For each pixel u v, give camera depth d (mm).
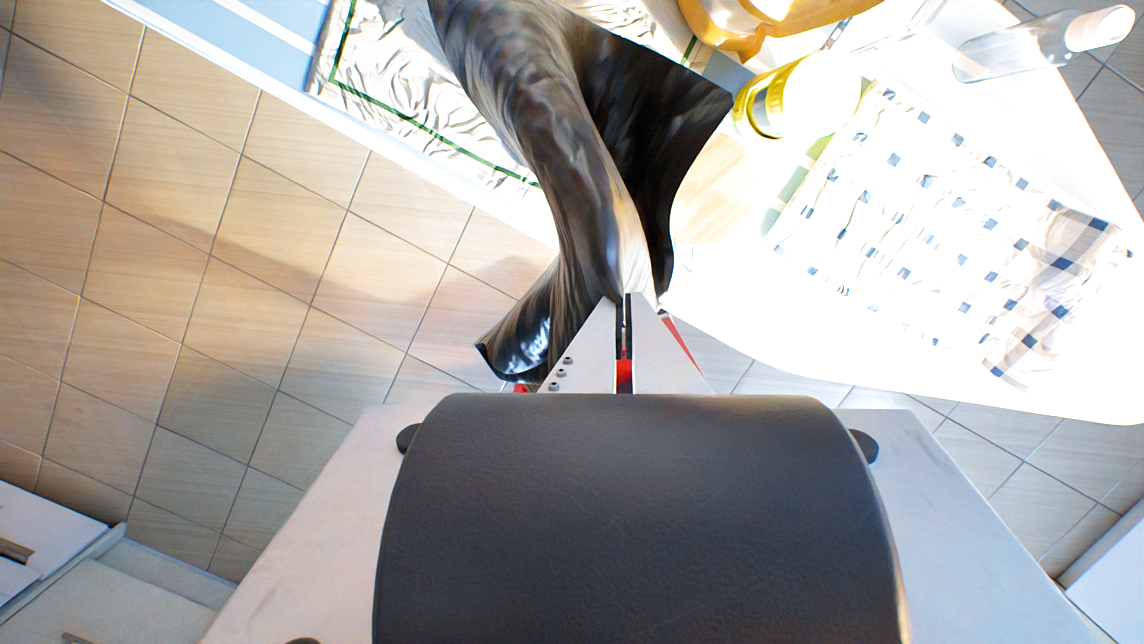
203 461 1635
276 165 1351
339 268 1431
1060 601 51
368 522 66
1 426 1616
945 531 59
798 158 483
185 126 1328
